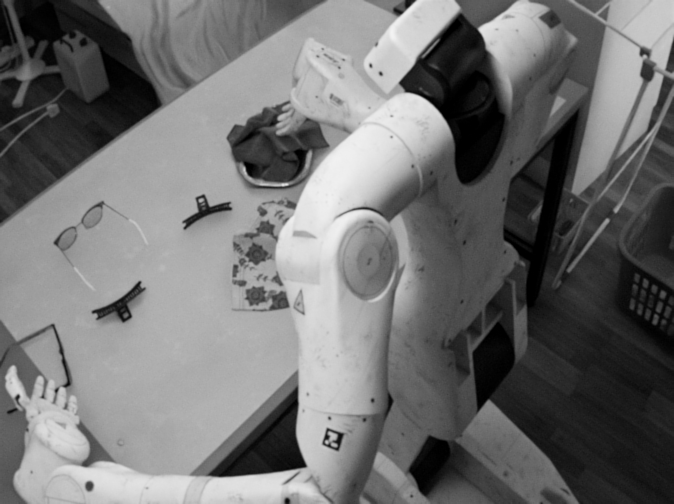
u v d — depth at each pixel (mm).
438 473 1646
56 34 3461
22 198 2709
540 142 1637
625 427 2021
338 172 749
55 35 3456
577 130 2379
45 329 1299
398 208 782
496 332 1136
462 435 1502
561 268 2232
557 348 2207
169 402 1231
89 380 1261
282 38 1913
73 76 3001
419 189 800
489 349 1122
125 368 1276
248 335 1316
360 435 720
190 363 1281
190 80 2706
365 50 1864
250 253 1432
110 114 3012
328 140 1644
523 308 1129
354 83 1225
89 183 1586
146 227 1494
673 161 2726
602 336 2227
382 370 738
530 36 905
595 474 1934
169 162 1618
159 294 1381
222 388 1247
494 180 929
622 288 2216
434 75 792
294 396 1256
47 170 2806
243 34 2890
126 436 1189
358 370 719
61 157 2851
